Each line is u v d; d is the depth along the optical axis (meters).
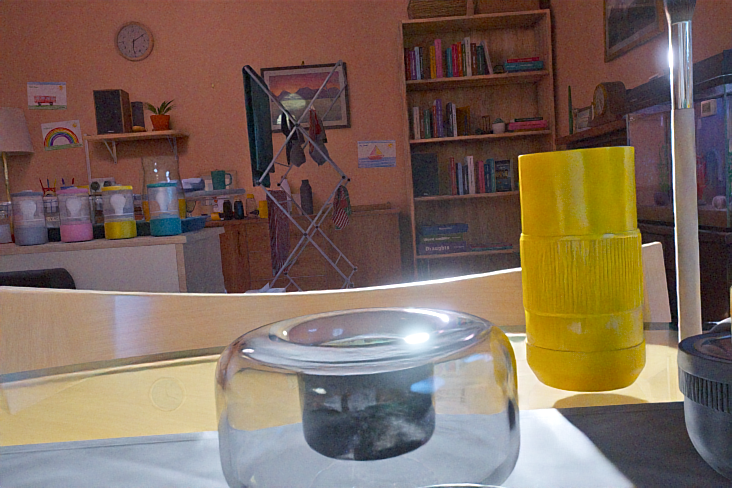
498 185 4.370
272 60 4.487
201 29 4.475
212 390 0.373
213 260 1.910
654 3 2.684
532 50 4.438
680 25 0.287
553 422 0.265
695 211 0.293
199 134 4.526
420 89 4.429
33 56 4.494
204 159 4.538
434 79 4.144
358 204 4.555
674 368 0.355
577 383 0.301
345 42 4.476
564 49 3.963
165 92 4.506
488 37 4.433
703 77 1.665
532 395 0.326
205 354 0.560
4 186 4.559
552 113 4.150
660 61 2.701
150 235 1.757
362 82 4.495
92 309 0.528
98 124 4.304
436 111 4.181
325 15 4.463
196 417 0.328
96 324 0.529
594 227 0.292
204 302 0.567
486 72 4.251
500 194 4.194
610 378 0.297
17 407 0.368
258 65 4.490
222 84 4.500
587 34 3.545
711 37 2.301
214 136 4.526
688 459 0.224
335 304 0.577
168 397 0.365
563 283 0.297
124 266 1.623
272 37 4.476
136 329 0.545
